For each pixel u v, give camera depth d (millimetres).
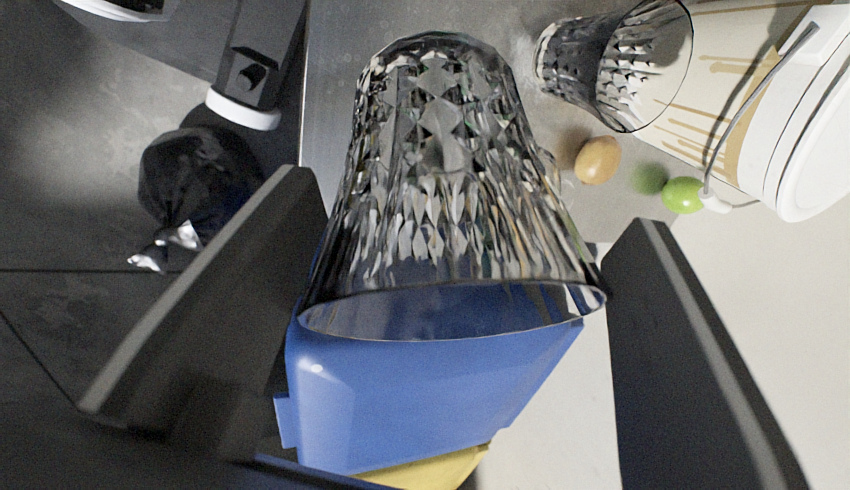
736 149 208
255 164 921
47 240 905
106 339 1188
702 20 220
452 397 494
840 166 195
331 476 55
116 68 732
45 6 618
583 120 307
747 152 201
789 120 169
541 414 763
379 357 388
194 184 707
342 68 219
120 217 946
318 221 80
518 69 257
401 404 458
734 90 196
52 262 948
